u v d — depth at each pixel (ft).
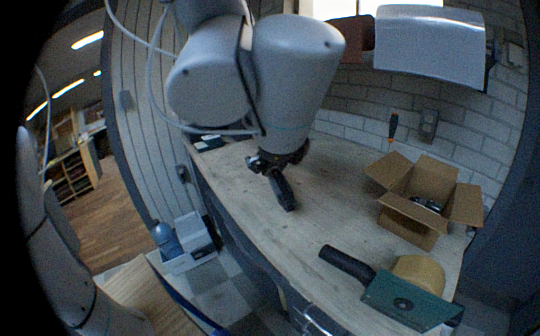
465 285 2.502
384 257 1.035
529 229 1.275
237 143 2.881
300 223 1.340
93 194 5.006
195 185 4.242
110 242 3.217
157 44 2.284
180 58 0.397
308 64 0.462
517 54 0.635
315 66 0.476
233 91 0.505
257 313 2.782
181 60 0.383
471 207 0.869
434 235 0.953
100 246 2.866
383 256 1.043
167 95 0.433
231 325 2.435
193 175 4.115
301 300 1.320
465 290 2.493
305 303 1.280
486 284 2.034
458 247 0.993
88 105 7.127
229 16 0.525
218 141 2.671
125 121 2.415
